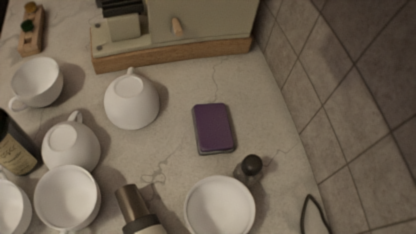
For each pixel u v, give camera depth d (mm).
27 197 440
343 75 337
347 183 375
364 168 331
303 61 429
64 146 445
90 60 590
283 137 502
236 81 551
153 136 514
